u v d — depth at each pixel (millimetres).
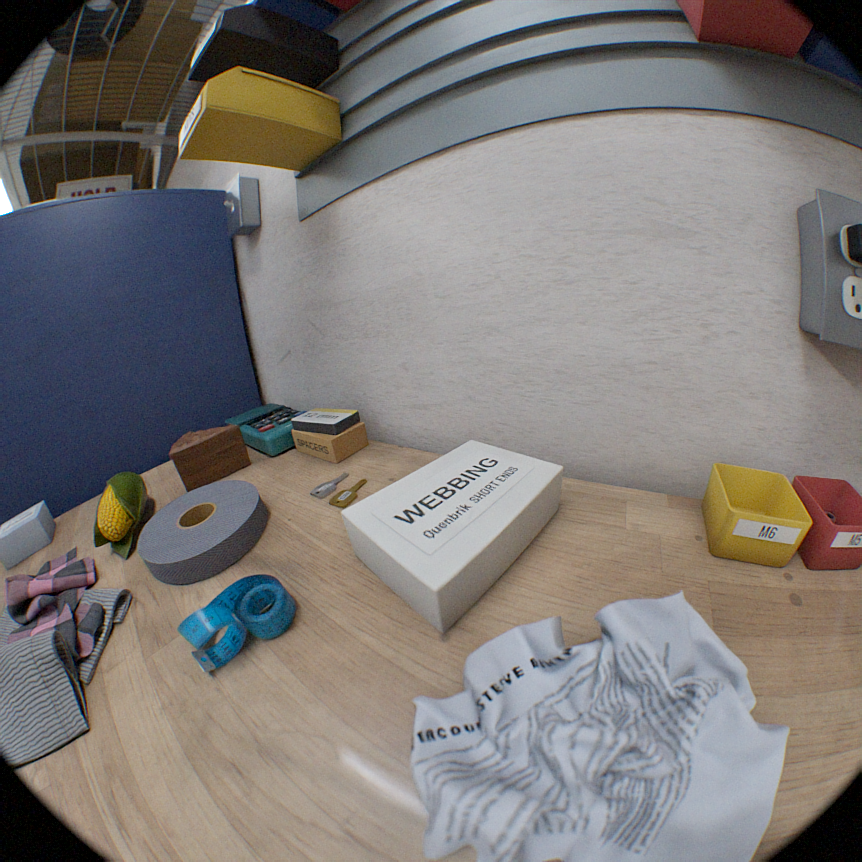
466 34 152
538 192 218
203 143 187
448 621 146
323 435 371
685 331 197
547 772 59
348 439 381
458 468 241
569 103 161
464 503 195
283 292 470
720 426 201
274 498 299
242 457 372
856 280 62
